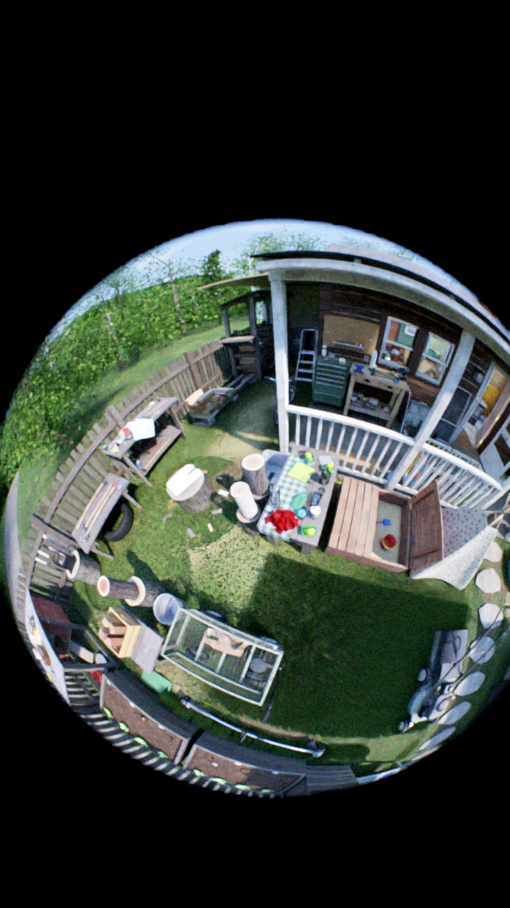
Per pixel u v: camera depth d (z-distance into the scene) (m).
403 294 0.512
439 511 1.404
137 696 0.934
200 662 1.269
